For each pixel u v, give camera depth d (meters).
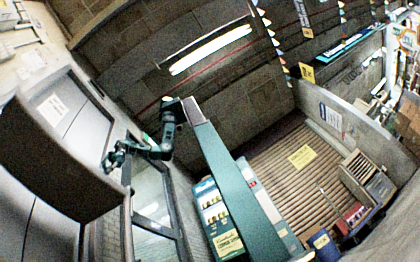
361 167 1.642
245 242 0.454
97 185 0.556
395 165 1.216
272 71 2.709
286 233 1.441
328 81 3.202
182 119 1.413
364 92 4.054
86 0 1.292
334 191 1.983
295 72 2.558
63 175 0.480
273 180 2.630
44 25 0.947
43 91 0.883
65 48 1.294
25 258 0.254
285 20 2.239
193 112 1.124
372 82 3.972
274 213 1.651
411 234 0.199
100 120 1.577
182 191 2.415
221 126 3.016
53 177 0.467
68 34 1.381
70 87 1.276
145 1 1.604
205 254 1.725
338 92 3.565
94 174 0.528
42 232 0.444
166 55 1.887
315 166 2.398
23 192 0.453
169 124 1.200
